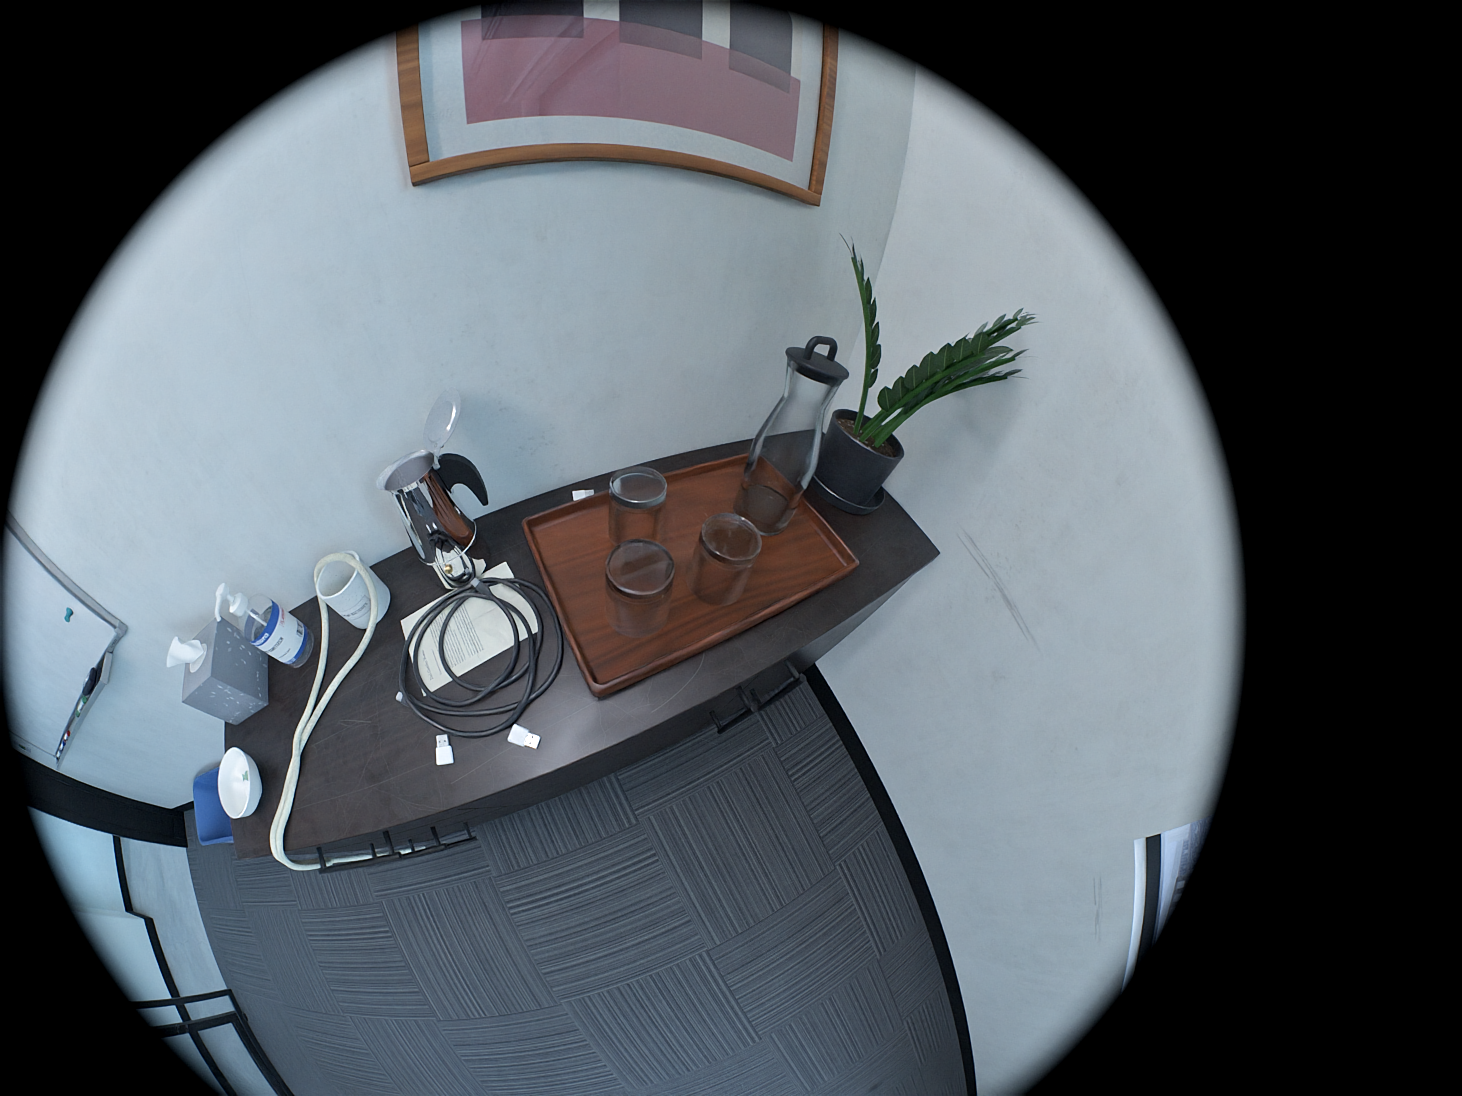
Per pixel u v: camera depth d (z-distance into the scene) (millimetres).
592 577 461
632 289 317
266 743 336
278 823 272
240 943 437
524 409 414
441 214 158
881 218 218
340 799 316
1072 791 231
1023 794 364
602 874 868
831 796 953
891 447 479
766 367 494
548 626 436
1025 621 360
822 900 780
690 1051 521
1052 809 275
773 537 497
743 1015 589
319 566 365
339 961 582
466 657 414
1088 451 149
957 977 403
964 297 217
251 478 260
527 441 460
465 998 610
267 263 92
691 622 429
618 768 859
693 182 192
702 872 865
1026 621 358
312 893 708
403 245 169
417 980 617
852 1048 404
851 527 526
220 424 182
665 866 879
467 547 422
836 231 257
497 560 486
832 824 906
